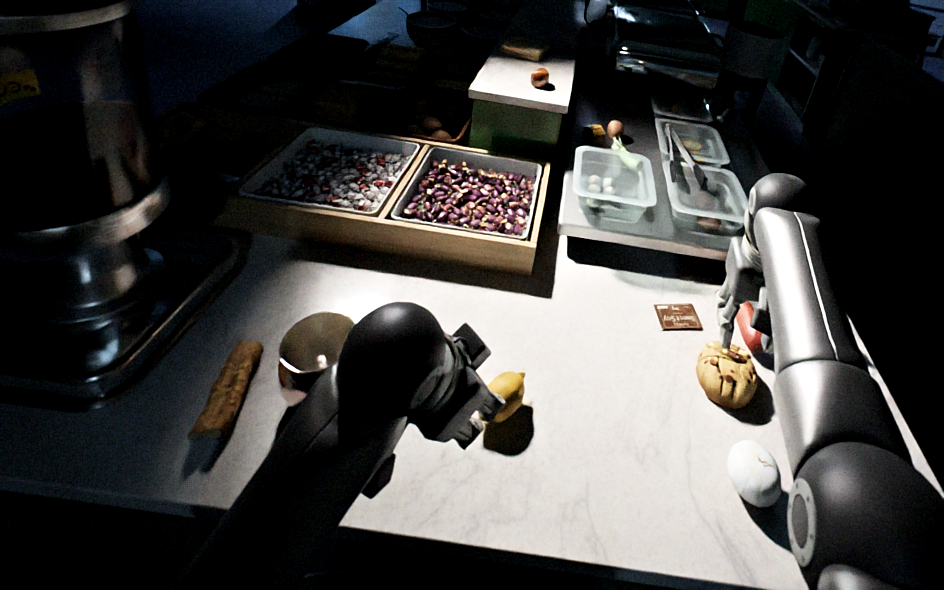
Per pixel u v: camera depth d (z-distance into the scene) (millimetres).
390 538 532
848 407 345
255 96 1214
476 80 1118
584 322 812
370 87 1273
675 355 784
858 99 2745
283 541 300
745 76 2174
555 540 547
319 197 914
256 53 3277
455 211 938
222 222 860
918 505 277
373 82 1304
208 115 1084
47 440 555
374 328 346
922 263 2090
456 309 794
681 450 655
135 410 595
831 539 277
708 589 543
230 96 1225
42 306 635
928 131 2183
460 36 1908
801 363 381
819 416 343
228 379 623
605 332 801
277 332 711
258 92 1236
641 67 1565
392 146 1083
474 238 853
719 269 976
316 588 593
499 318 792
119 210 598
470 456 608
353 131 1086
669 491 609
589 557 539
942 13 6063
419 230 851
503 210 963
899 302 2137
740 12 6134
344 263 841
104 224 588
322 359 668
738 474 606
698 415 702
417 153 1071
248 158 996
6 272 682
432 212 930
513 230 923
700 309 877
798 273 457
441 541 531
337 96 1178
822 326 407
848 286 2175
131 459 552
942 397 1741
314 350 663
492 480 589
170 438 575
